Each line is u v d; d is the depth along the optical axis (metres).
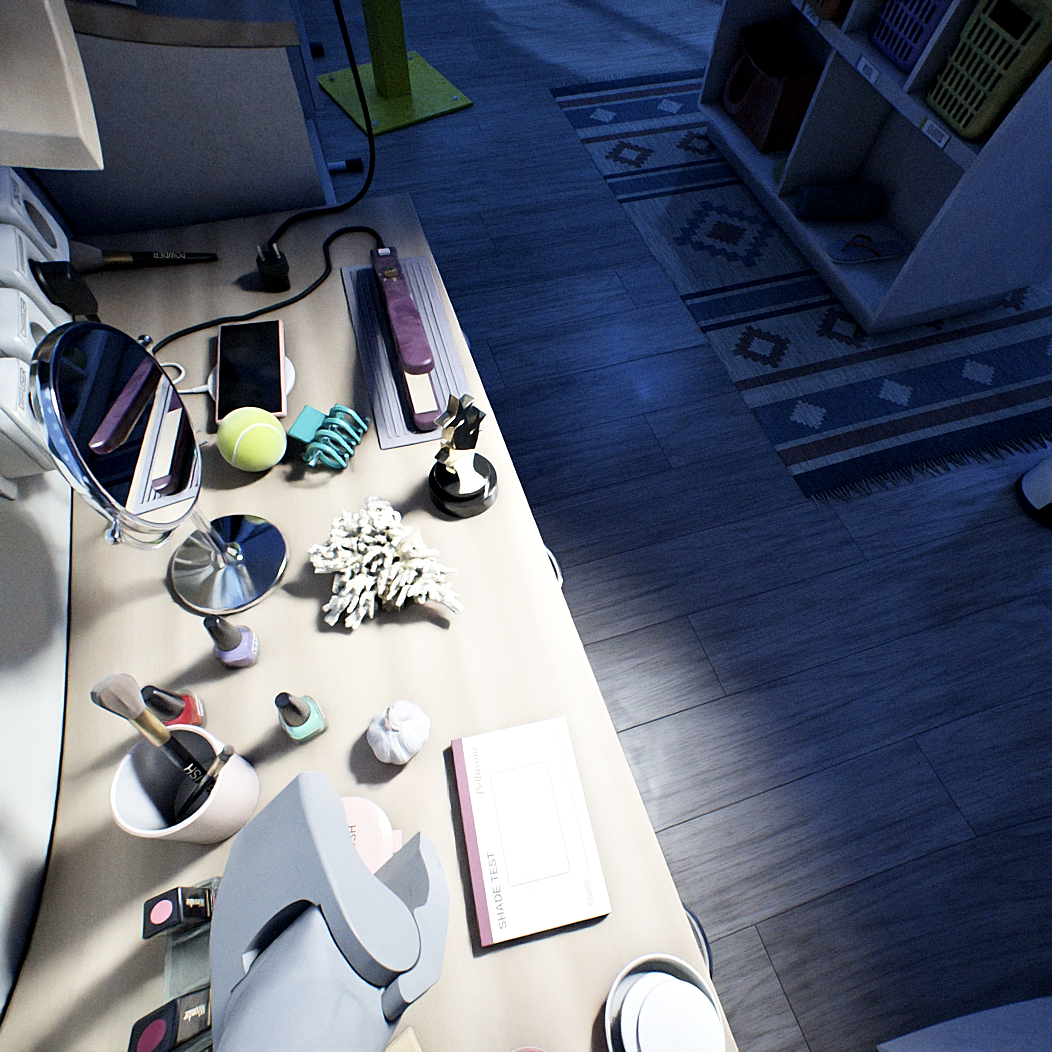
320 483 0.705
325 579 0.647
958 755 1.347
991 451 1.763
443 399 0.771
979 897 1.222
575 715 0.590
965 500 1.679
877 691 1.408
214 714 0.576
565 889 0.510
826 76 1.834
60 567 0.631
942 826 1.276
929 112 1.581
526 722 0.585
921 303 1.862
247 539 0.649
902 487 1.691
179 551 0.644
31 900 0.507
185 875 0.513
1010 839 1.275
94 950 0.491
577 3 2.991
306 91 1.241
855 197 2.014
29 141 0.396
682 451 1.718
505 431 1.724
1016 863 1.256
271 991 0.281
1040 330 2.010
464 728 0.580
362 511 0.615
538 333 1.917
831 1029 1.112
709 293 2.033
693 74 2.721
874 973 1.152
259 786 0.548
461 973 0.489
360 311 0.836
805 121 1.932
